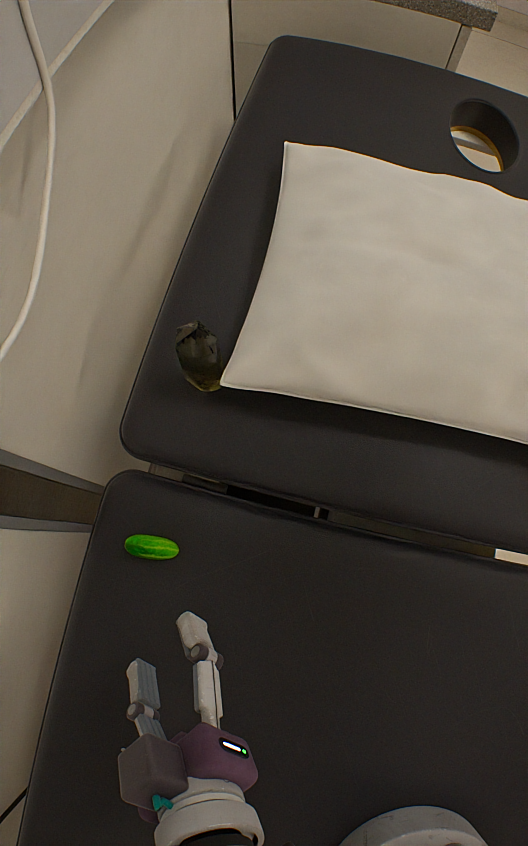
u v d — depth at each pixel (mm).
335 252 404
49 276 437
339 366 394
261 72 583
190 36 563
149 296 745
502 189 526
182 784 163
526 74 1579
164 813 159
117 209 540
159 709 392
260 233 503
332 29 658
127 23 402
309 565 427
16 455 455
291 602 418
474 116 605
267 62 588
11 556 487
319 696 395
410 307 382
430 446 442
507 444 442
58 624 667
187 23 537
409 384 389
